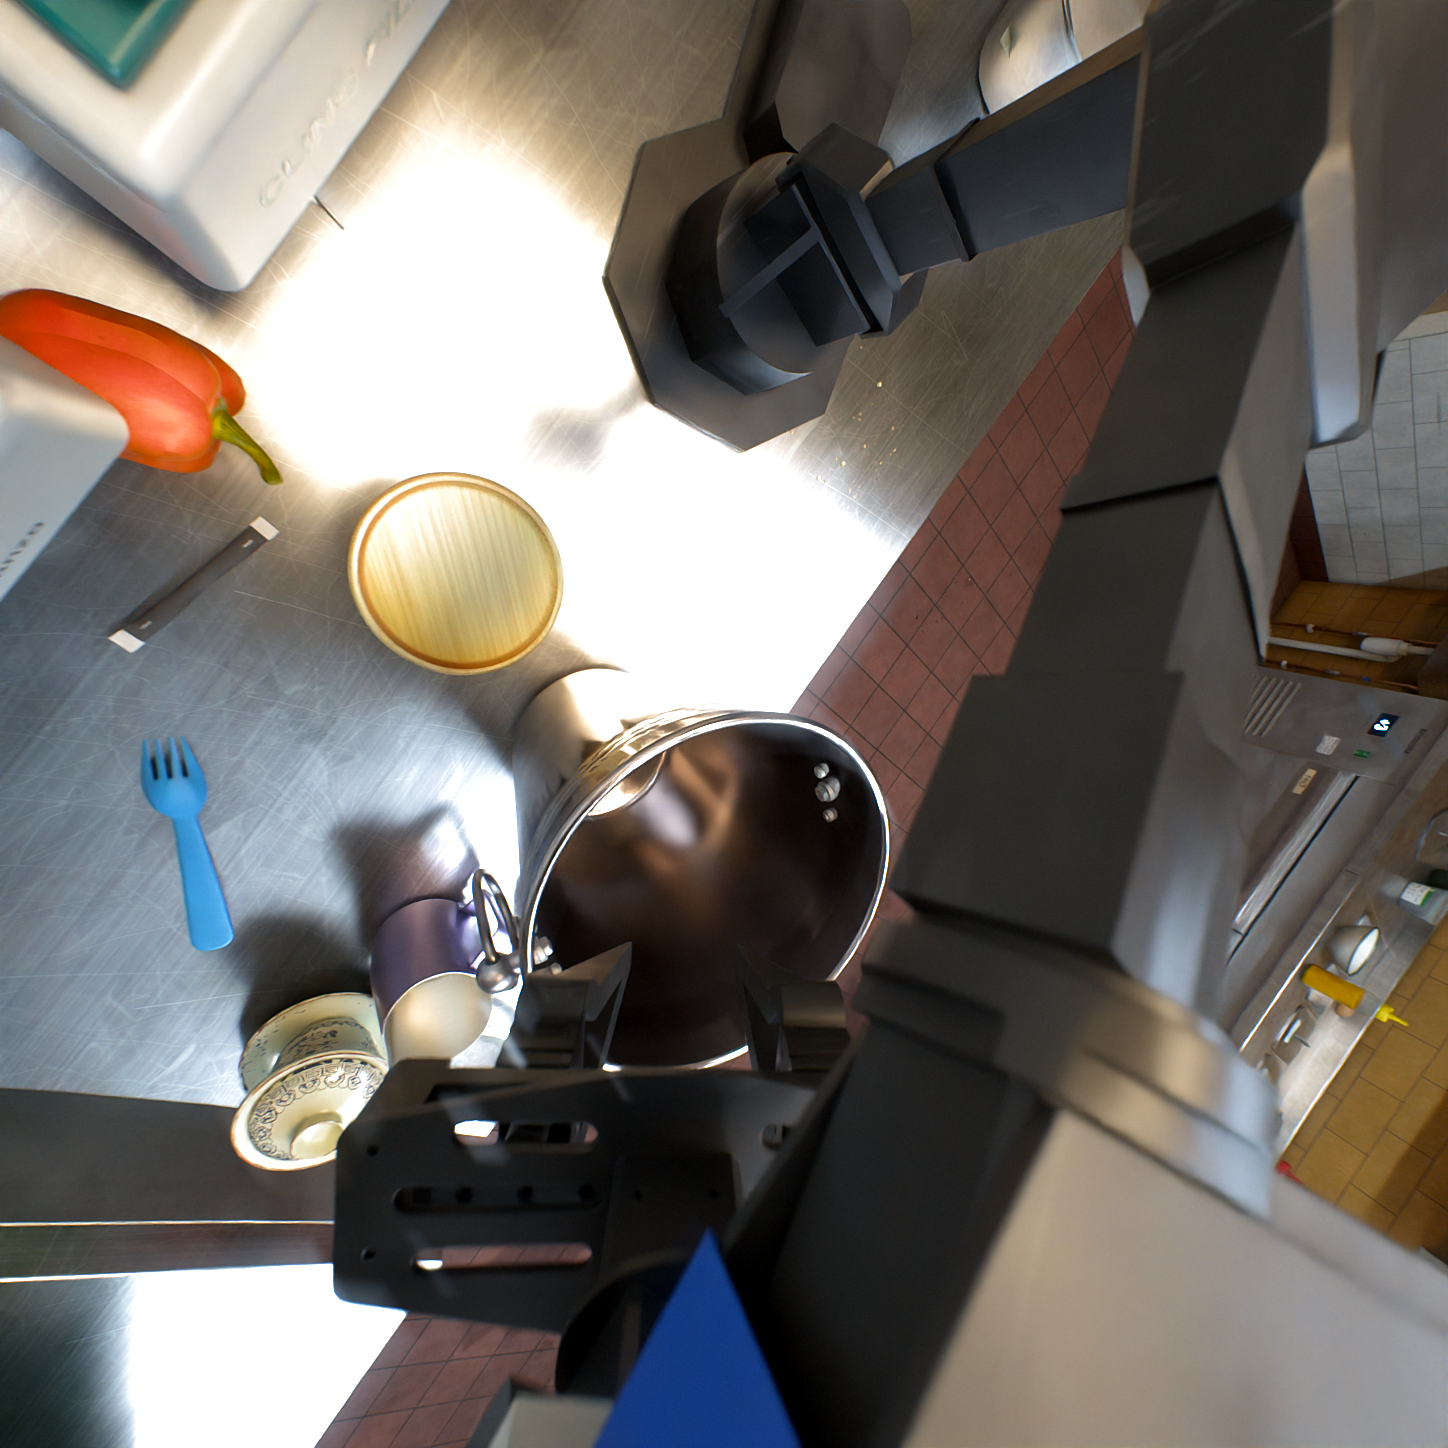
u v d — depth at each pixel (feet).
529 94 1.309
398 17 0.760
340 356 1.291
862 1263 0.218
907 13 1.442
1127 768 0.226
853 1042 0.303
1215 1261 0.192
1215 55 0.366
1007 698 0.278
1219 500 0.291
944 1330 0.169
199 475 1.248
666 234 1.474
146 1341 1.756
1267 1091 0.204
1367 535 8.455
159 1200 1.841
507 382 1.442
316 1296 1.962
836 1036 0.600
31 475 0.696
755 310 1.391
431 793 1.649
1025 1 1.598
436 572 1.120
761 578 1.915
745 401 1.688
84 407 0.740
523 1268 0.484
